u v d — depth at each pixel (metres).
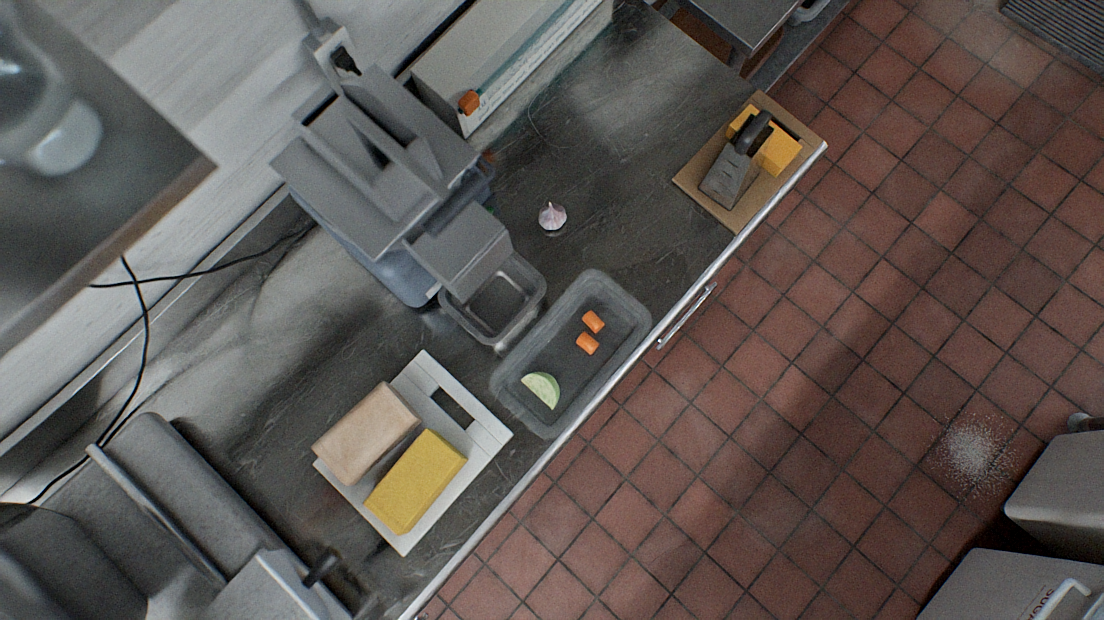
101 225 0.760
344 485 1.386
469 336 1.462
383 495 1.295
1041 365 2.334
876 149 2.512
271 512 1.389
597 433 2.301
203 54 1.085
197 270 1.397
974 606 1.895
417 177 0.941
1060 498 1.942
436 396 1.435
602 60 1.602
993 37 2.602
